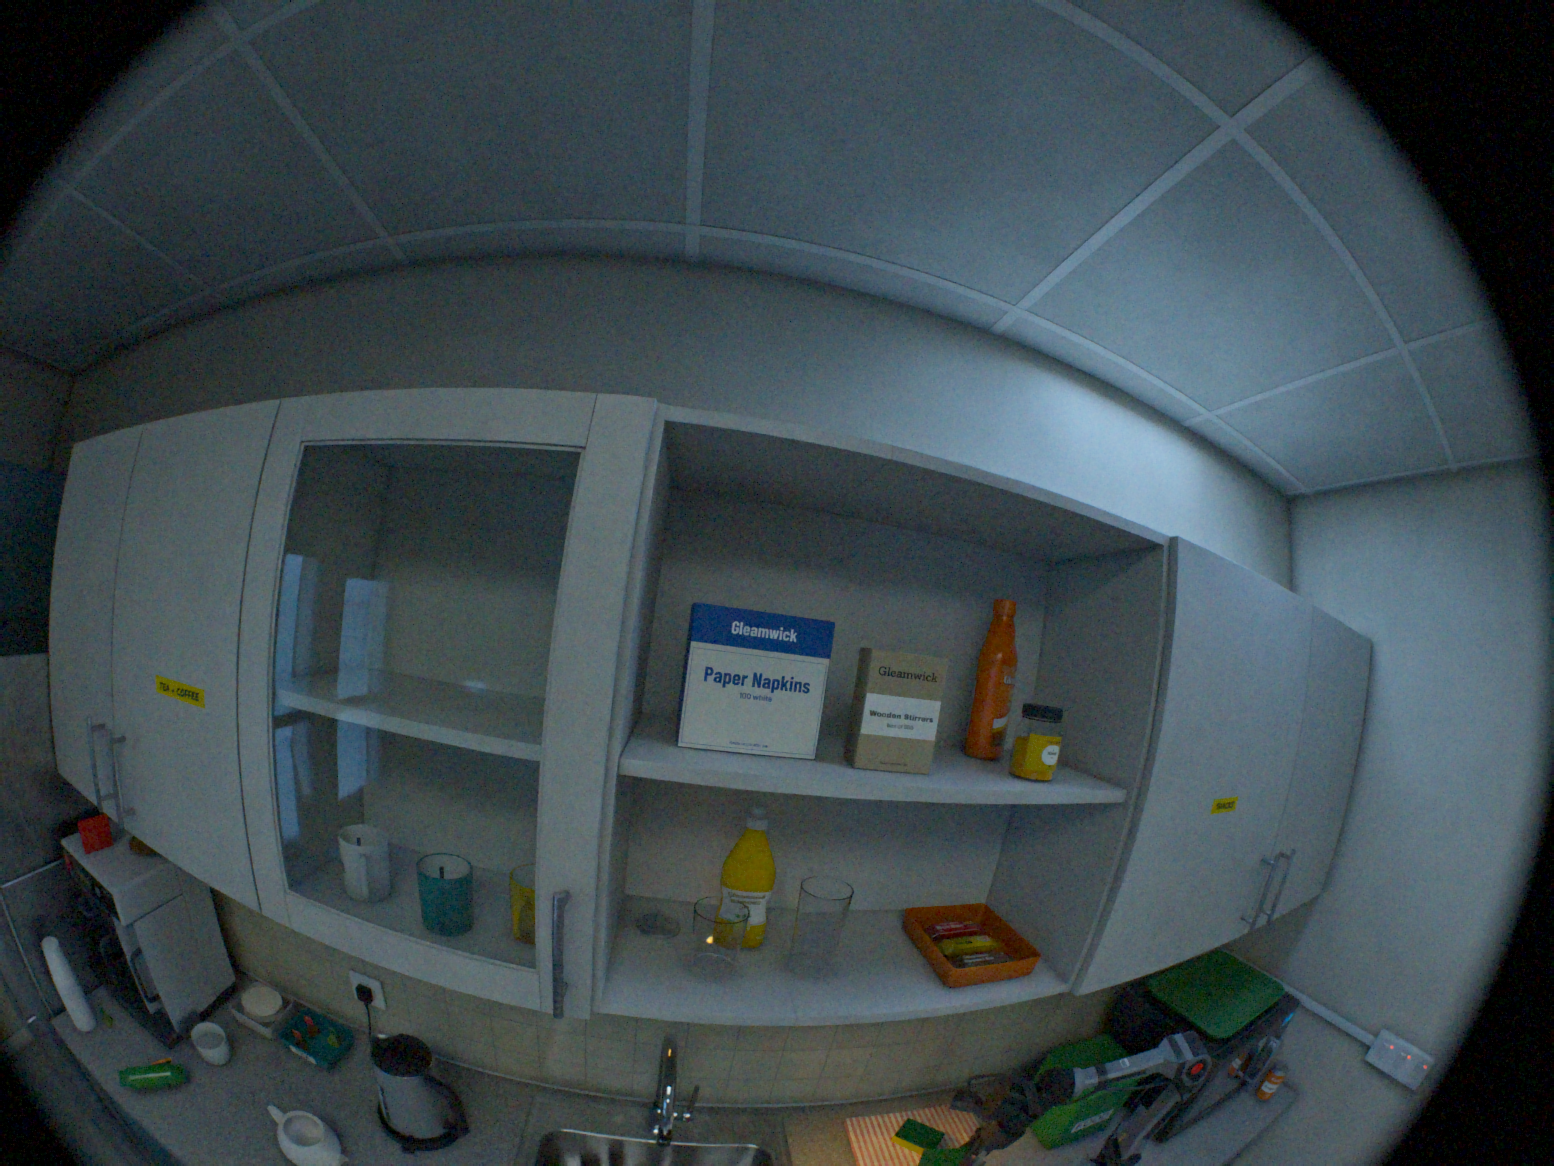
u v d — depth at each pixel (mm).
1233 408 735
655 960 652
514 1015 834
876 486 645
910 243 667
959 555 854
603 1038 849
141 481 432
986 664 757
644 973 616
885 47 294
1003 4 176
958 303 800
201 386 725
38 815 327
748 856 711
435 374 788
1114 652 670
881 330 846
